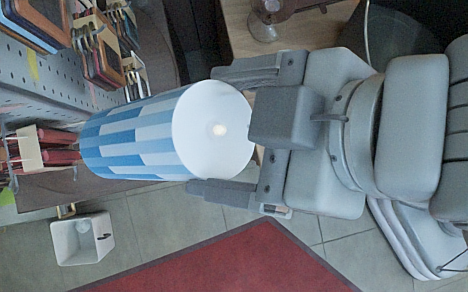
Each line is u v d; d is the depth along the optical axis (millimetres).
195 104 336
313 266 1661
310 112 245
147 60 883
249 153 362
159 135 338
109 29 521
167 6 1150
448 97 196
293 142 239
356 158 225
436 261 1408
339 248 1668
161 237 1676
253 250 1665
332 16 813
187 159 329
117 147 403
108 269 1672
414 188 195
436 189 189
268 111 254
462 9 594
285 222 1673
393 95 210
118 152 405
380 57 716
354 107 227
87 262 1435
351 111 232
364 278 1662
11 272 1674
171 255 1671
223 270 1663
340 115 231
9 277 1673
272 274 1661
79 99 544
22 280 1673
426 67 200
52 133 489
